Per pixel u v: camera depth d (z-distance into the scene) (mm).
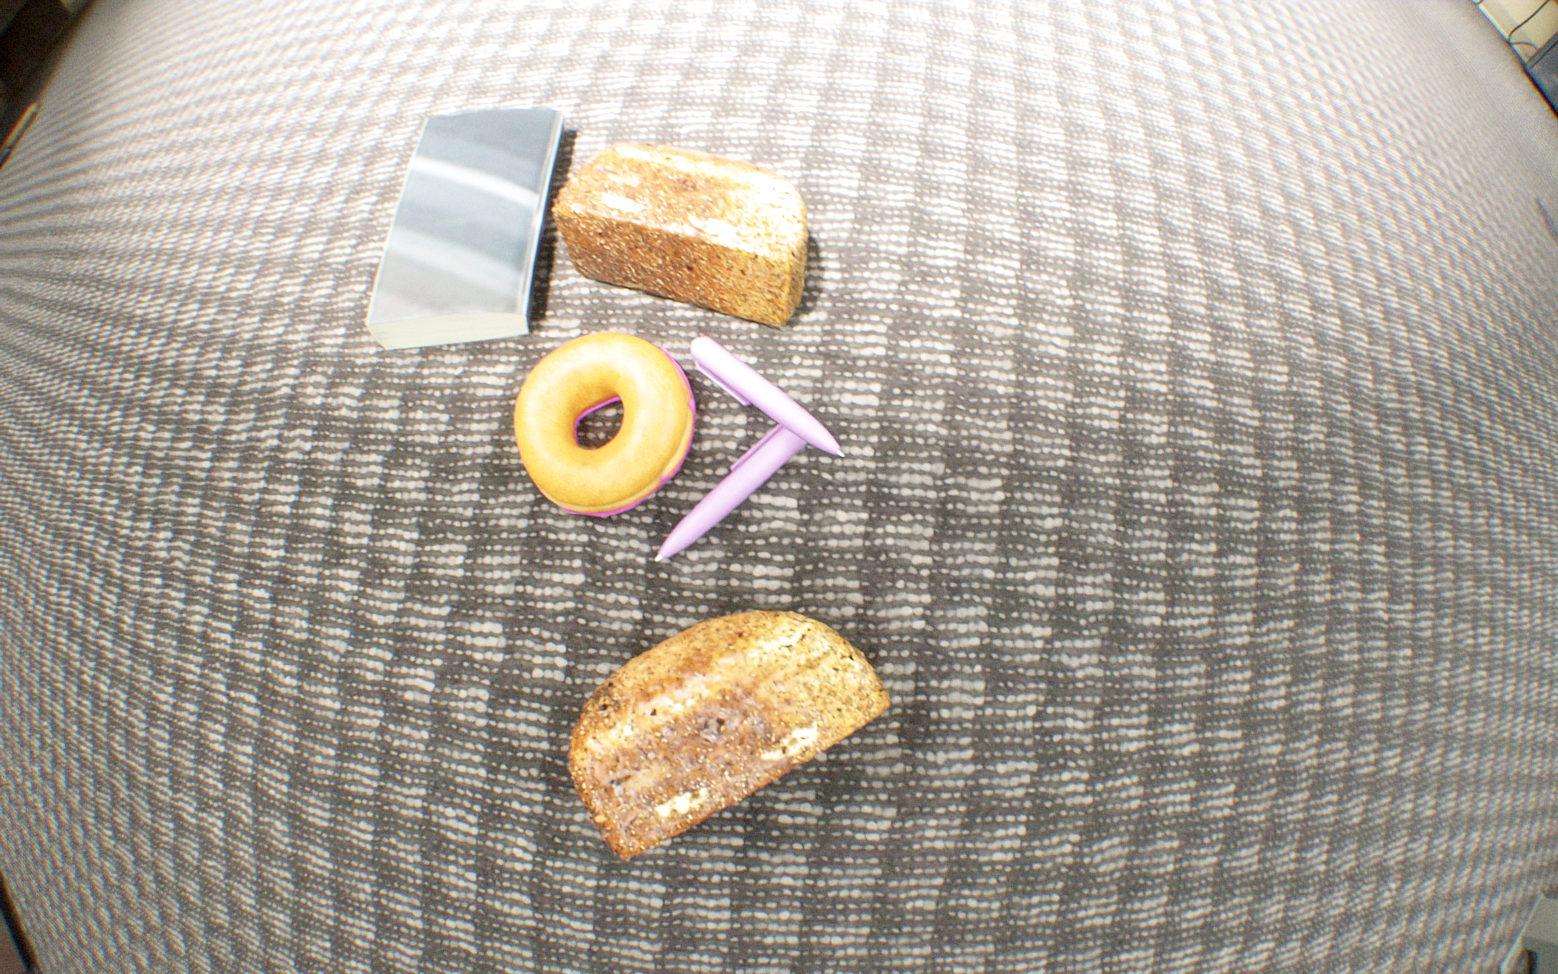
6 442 323
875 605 344
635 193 311
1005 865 315
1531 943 257
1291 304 407
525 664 328
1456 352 419
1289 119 465
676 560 345
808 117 416
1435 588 363
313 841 291
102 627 302
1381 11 603
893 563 350
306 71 431
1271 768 331
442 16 444
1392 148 483
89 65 507
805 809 319
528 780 314
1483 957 281
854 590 346
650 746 255
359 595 329
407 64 428
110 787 271
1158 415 378
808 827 317
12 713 259
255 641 316
